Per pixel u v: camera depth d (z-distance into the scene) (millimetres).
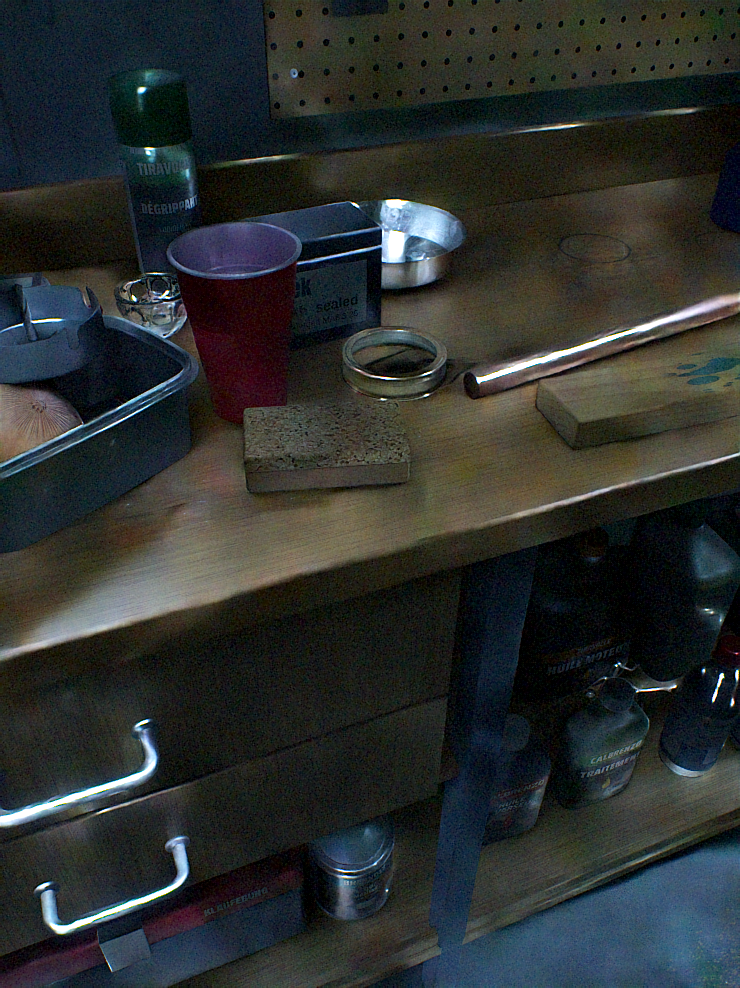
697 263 840
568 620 1168
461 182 922
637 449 596
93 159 782
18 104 733
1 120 735
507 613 637
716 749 1146
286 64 774
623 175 997
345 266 672
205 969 980
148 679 517
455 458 586
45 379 524
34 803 498
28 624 465
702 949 1184
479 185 933
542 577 1176
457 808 815
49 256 805
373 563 514
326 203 878
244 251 603
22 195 763
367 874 967
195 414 626
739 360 643
